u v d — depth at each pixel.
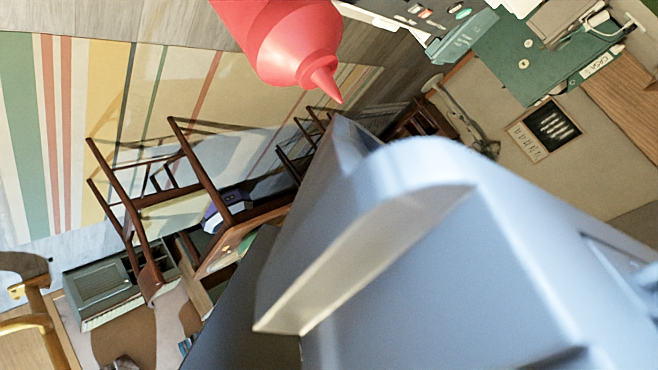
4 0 0.814
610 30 1.604
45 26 0.933
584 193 3.348
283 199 1.748
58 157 1.383
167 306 2.925
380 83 2.909
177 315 2.932
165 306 2.915
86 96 1.213
